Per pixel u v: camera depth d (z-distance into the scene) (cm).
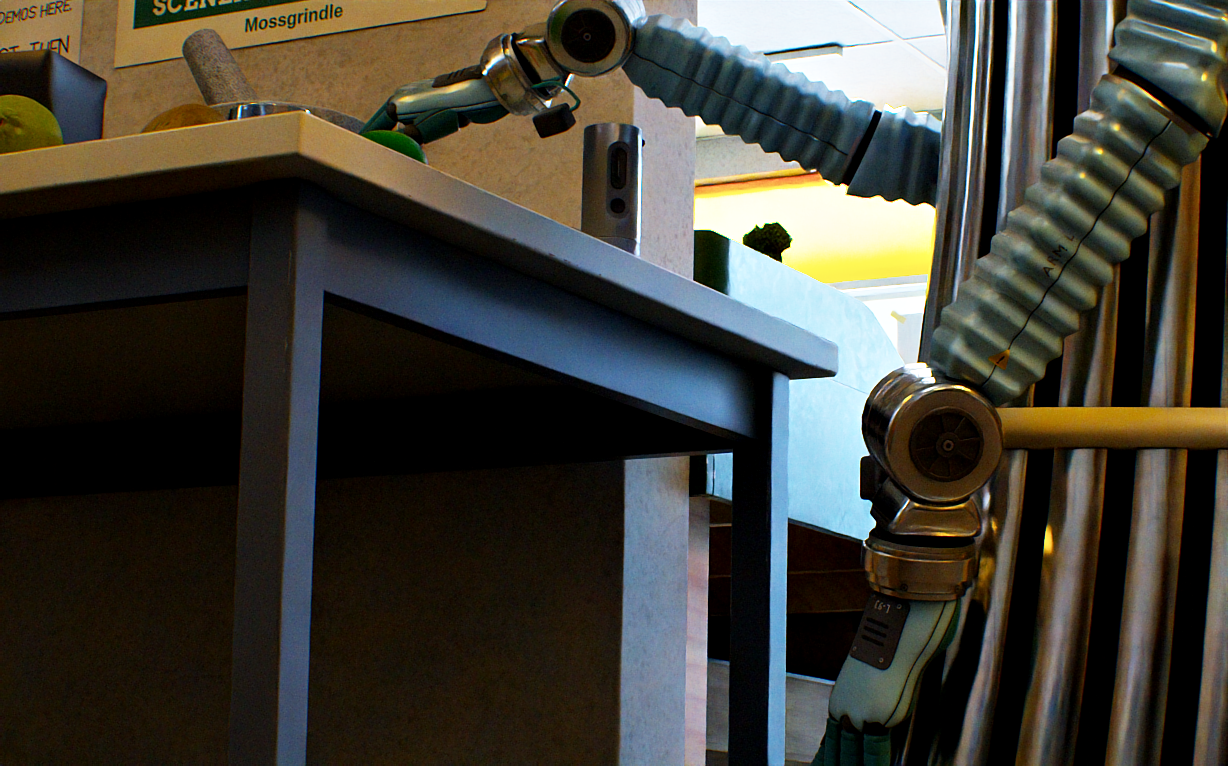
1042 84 167.7
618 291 200.5
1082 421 162.9
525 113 215.8
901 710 156.0
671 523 246.3
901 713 156.1
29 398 246.2
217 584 256.3
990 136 169.5
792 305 271.2
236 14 266.0
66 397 245.4
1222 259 166.9
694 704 256.5
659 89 212.6
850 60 705.6
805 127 212.2
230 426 251.1
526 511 242.9
